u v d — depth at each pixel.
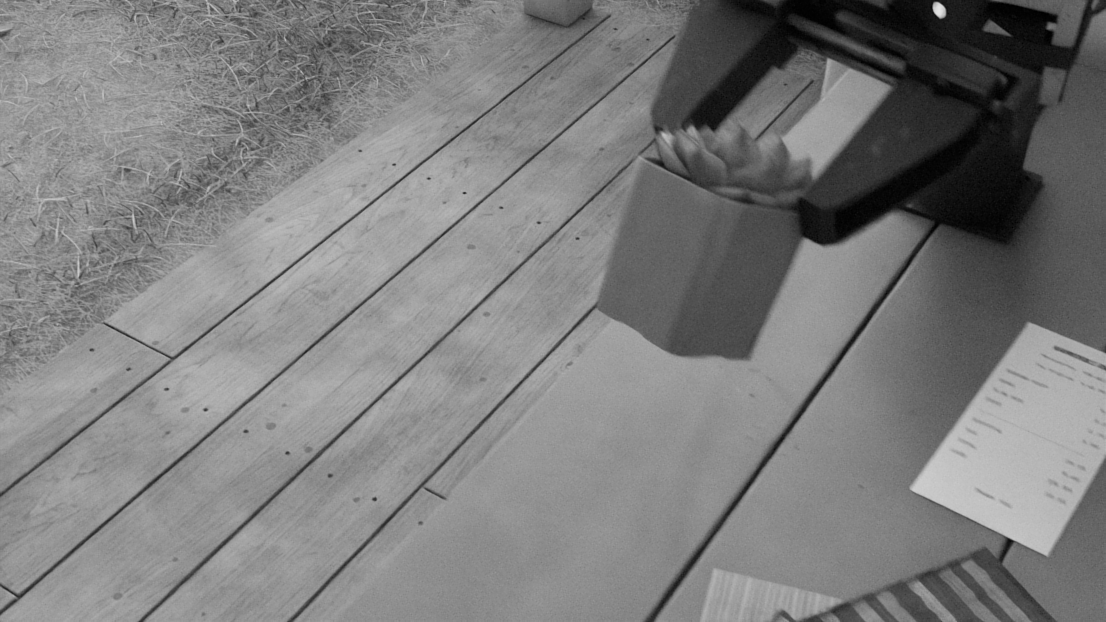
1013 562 0.752
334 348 1.982
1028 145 1.006
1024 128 0.545
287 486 1.788
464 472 1.804
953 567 0.747
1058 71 0.891
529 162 2.352
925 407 0.842
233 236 2.176
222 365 1.951
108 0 2.744
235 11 2.724
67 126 2.418
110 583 1.659
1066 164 1.042
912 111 0.535
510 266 2.130
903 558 0.753
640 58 2.609
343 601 1.645
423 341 1.996
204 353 1.970
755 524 0.770
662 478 0.795
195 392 1.909
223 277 2.099
